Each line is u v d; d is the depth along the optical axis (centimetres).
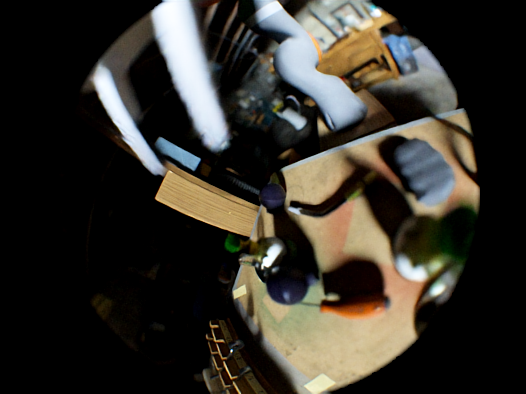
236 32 101.8
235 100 379.3
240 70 315.8
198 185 29.0
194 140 262.0
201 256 260.8
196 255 253.8
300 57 22.5
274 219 25.9
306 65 24.6
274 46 269.4
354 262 9.4
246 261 20.2
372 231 9.4
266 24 12.3
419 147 5.1
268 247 14.7
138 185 158.4
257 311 15.2
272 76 422.5
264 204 23.4
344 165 16.5
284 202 25.7
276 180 33.0
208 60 135.0
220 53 142.8
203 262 210.6
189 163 29.2
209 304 42.3
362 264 8.5
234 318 18.0
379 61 61.5
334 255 11.9
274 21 11.3
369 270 7.5
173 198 24.7
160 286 91.4
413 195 6.3
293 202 23.3
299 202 21.9
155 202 215.1
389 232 7.6
